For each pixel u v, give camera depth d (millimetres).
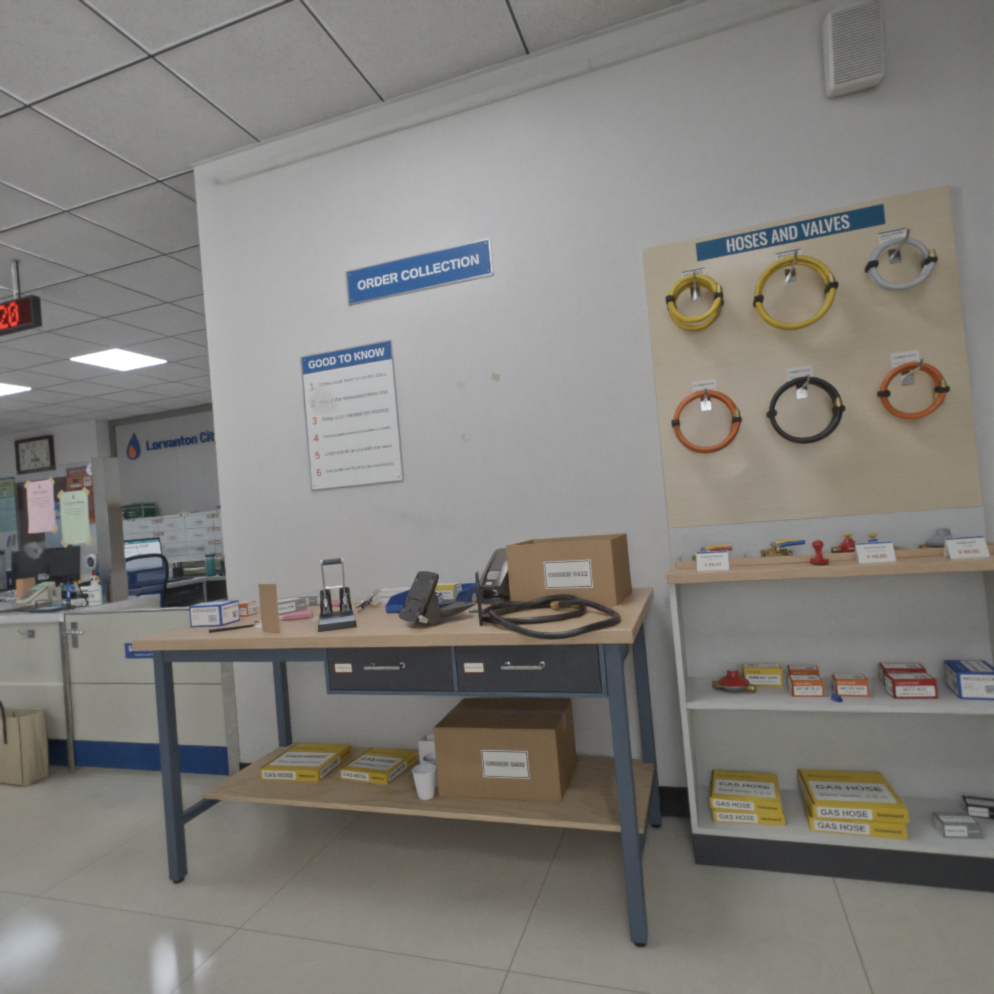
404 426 2505
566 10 2125
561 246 2296
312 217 2634
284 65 2264
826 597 2009
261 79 2324
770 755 2065
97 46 2104
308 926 1754
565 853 2004
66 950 1746
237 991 1532
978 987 1355
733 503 2096
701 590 2130
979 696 1700
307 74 2319
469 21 2135
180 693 2893
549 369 2314
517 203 2348
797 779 2040
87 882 2086
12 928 1870
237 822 2417
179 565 5316
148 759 2956
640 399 2210
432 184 2458
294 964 1608
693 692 1972
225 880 2023
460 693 1694
